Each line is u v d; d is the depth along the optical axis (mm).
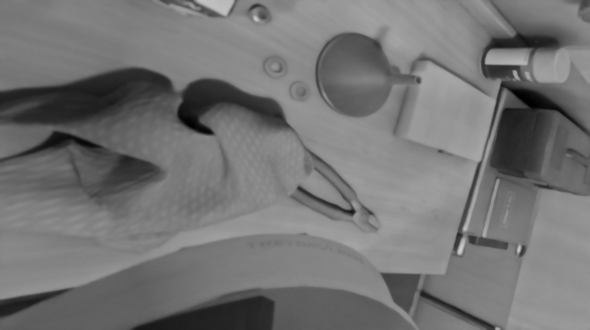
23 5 359
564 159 1014
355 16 551
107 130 338
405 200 661
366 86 514
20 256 372
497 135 1032
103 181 359
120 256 400
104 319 85
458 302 1416
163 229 382
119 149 342
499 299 1343
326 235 549
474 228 998
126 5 384
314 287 73
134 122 342
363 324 70
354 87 514
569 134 1024
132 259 405
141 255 408
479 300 1378
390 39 602
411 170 665
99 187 356
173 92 378
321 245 115
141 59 390
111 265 398
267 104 469
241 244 106
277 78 475
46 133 367
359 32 558
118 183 355
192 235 430
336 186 540
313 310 67
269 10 462
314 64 510
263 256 101
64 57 368
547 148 943
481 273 1408
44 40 363
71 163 365
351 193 556
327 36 520
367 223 587
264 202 405
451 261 1486
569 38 745
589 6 562
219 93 432
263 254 102
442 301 1450
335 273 103
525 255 1347
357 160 576
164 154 348
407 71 635
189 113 400
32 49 361
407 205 666
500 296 1344
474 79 779
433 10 670
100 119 339
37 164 362
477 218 1004
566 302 1231
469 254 1457
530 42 803
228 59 435
